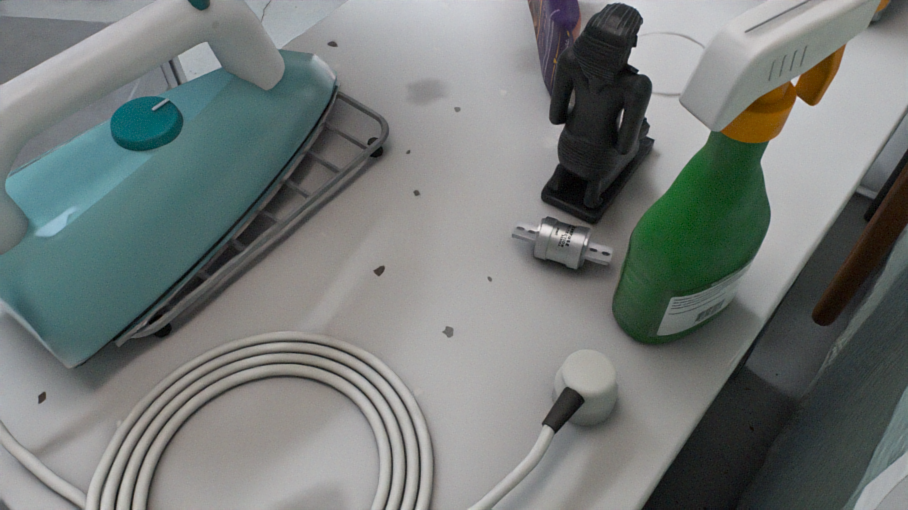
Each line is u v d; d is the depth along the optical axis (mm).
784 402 1418
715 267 422
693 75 335
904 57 640
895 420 521
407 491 425
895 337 766
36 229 426
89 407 464
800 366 1460
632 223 541
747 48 315
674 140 588
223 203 496
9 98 387
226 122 488
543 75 609
